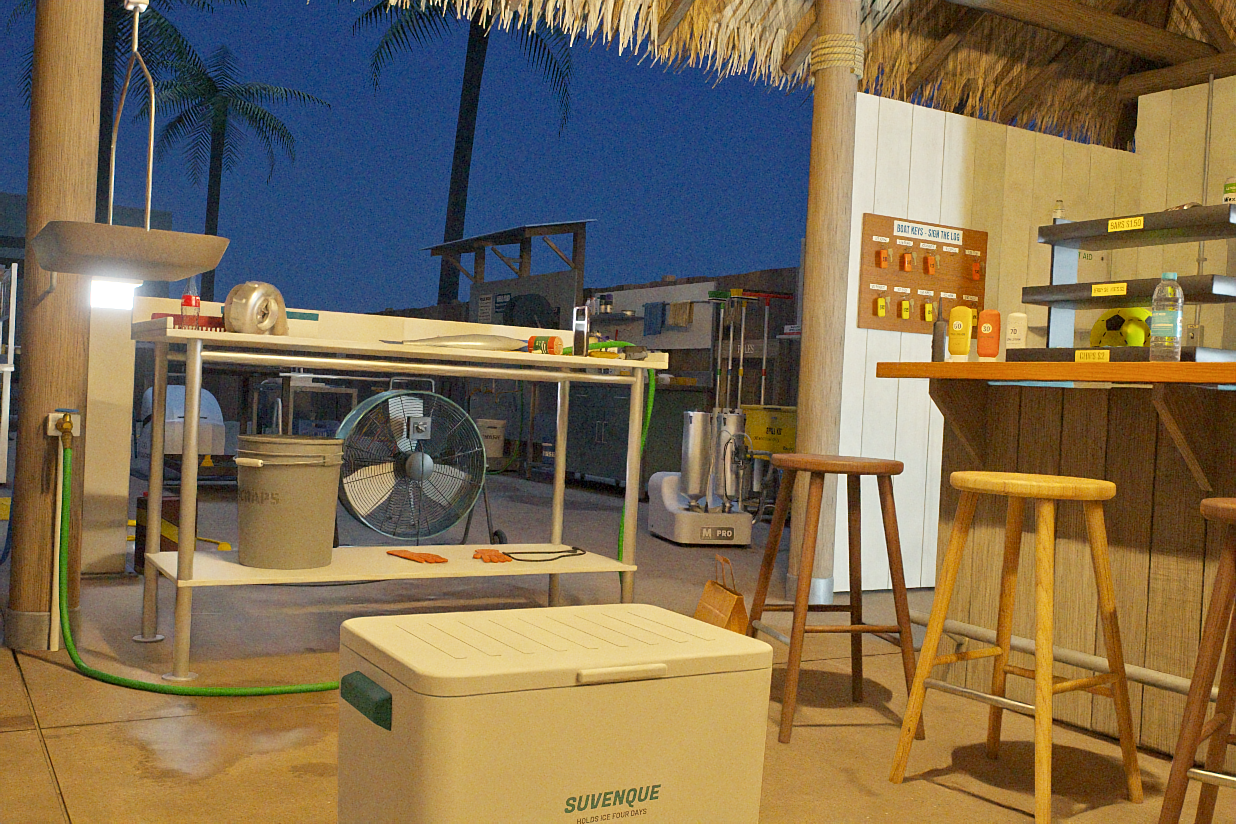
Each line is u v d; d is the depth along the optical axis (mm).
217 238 2136
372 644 1696
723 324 9493
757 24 5431
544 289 11672
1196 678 1956
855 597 3142
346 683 1711
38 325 3321
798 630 2813
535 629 1844
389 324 3907
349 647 1783
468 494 5615
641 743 1679
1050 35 5968
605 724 1647
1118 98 6564
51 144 3314
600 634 1825
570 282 11208
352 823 1759
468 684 1539
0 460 7811
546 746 1602
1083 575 3051
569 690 1615
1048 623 2314
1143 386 2967
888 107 5027
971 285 5284
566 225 11131
